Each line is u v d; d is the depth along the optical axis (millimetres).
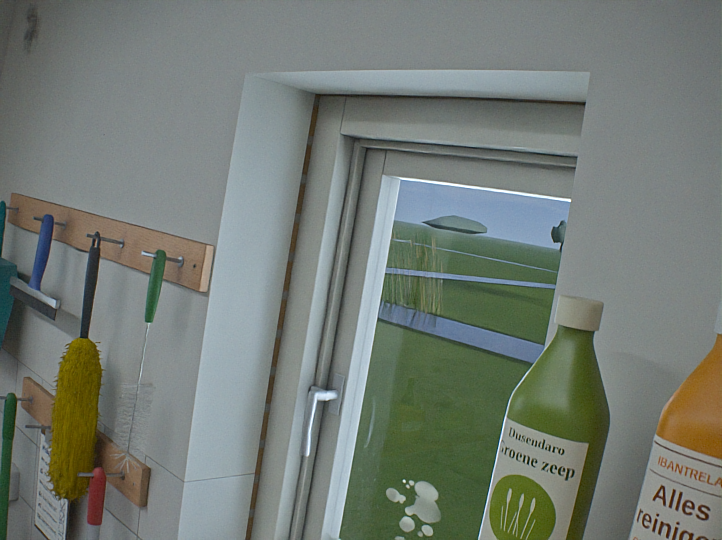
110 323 1358
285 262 1234
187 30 1245
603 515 682
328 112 1207
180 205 1216
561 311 585
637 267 679
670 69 664
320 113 1220
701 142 640
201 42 1211
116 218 1367
